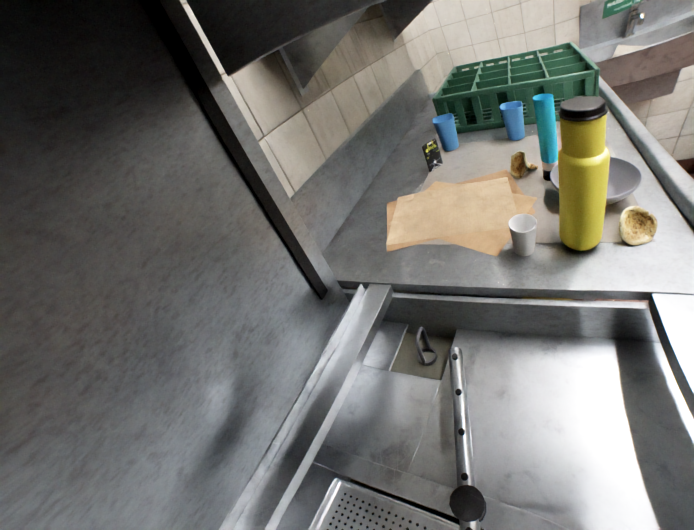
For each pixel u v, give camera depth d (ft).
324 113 2.609
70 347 0.826
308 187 2.344
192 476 1.139
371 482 1.278
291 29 1.032
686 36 3.113
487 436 1.276
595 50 4.049
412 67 4.381
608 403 1.120
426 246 2.030
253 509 1.109
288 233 1.660
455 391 1.360
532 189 1.996
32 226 0.752
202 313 1.260
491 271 1.639
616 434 1.031
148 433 1.012
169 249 1.145
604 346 1.306
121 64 0.939
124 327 0.984
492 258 1.706
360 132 2.955
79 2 0.823
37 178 0.759
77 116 0.839
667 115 4.345
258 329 1.508
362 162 2.975
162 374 1.091
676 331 0.954
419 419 1.501
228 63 1.249
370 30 3.336
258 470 1.210
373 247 2.257
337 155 2.645
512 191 2.068
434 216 2.216
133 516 0.931
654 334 1.177
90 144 0.881
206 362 1.262
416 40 4.645
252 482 1.176
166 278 1.133
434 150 2.700
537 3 4.194
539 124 1.770
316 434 1.320
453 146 2.885
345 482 1.352
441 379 1.737
